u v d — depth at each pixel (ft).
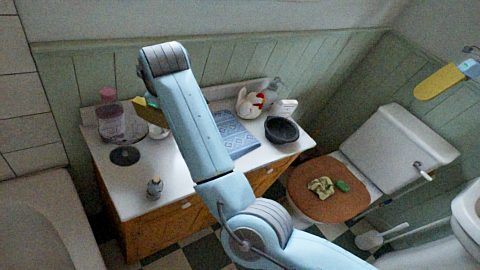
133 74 2.570
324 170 4.727
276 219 1.353
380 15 4.141
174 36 2.480
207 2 2.391
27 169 2.899
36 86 2.178
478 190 3.624
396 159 4.500
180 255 4.500
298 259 1.243
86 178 3.592
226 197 1.374
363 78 5.169
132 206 2.275
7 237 3.203
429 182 4.780
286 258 1.255
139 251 3.569
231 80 3.458
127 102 2.733
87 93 2.476
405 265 4.712
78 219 2.799
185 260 4.469
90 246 2.663
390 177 4.679
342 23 3.780
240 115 3.333
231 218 1.362
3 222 2.985
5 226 3.050
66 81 2.267
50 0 1.772
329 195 4.373
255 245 1.291
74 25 1.976
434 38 4.137
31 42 1.907
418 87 3.598
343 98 5.637
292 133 3.319
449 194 4.580
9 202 2.759
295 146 3.324
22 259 3.448
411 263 4.620
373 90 5.084
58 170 3.092
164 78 1.498
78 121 2.699
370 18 4.061
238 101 3.264
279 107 3.365
